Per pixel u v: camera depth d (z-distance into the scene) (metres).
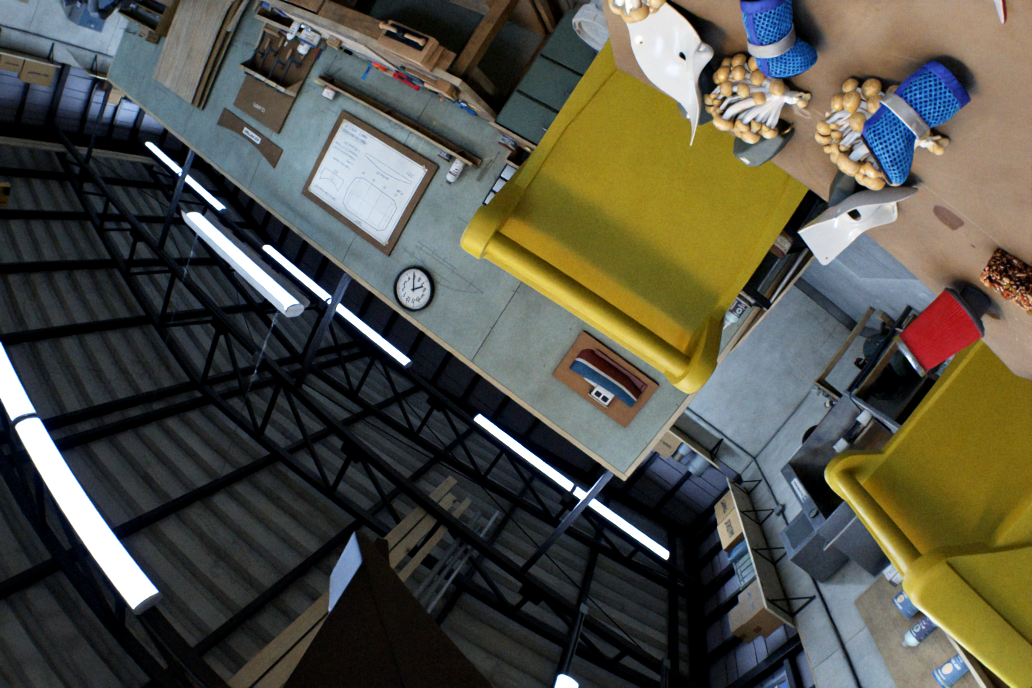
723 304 1.318
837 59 0.313
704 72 0.484
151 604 1.517
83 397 3.058
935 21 0.197
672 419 2.662
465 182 2.800
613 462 2.813
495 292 2.860
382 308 6.669
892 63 0.265
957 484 1.011
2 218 3.358
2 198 2.655
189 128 3.476
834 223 0.517
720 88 0.426
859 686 1.886
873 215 0.484
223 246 2.668
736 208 1.255
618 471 2.812
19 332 2.750
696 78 0.434
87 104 4.868
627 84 1.185
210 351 3.797
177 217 5.622
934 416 1.288
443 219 2.883
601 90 1.197
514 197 1.245
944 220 0.400
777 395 5.157
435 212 2.891
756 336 5.134
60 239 3.818
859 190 0.451
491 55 2.609
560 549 4.520
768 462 4.944
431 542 3.062
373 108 2.782
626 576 4.540
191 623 2.183
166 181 6.214
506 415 6.357
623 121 1.217
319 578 2.937
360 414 5.003
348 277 3.200
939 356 0.495
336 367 5.924
